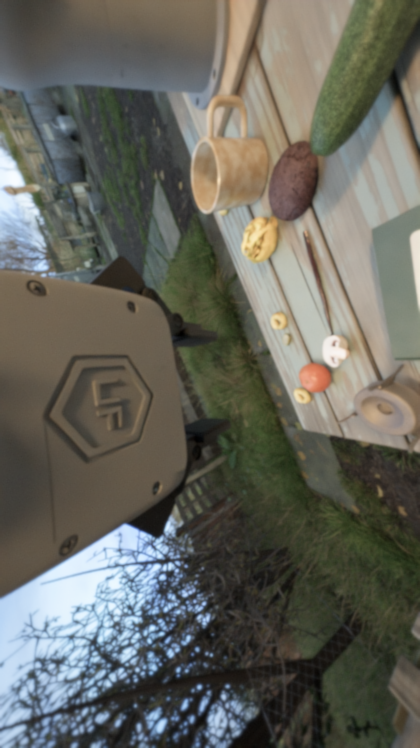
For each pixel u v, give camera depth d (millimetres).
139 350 97
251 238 375
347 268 291
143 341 99
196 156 332
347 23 183
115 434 84
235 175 312
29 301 68
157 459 98
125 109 2131
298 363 430
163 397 104
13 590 60
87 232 6203
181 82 333
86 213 5982
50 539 65
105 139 2899
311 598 2624
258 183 337
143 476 91
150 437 95
